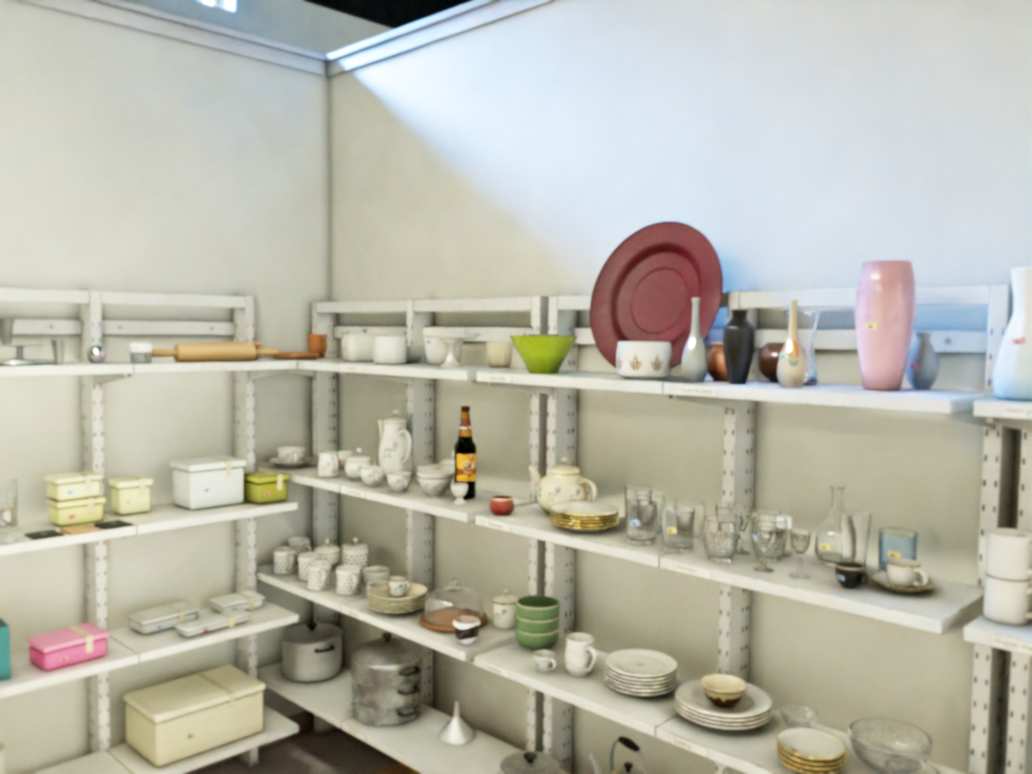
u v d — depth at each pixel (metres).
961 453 1.894
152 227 3.014
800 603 2.168
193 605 3.193
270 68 3.291
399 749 2.725
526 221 2.759
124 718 3.039
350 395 3.459
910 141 1.941
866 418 2.034
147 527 2.672
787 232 2.151
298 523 3.483
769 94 2.169
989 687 1.784
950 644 1.926
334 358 3.313
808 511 2.143
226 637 2.876
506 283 2.832
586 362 2.613
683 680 2.286
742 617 2.235
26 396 2.766
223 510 2.886
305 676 3.218
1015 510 1.826
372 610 2.827
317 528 3.485
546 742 2.655
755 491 2.241
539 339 2.250
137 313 2.994
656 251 2.311
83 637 2.603
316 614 3.513
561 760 2.679
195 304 3.035
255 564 3.249
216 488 2.919
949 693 1.932
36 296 2.681
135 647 2.734
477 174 2.905
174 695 2.912
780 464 2.190
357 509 3.458
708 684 2.095
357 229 3.381
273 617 3.028
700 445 2.349
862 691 2.068
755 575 1.847
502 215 2.832
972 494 1.882
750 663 2.272
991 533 1.565
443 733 2.790
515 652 2.472
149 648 2.726
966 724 1.910
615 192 2.512
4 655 2.470
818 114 2.085
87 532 2.557
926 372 1.785
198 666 3.220
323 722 3.553
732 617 2.200
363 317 3.378
